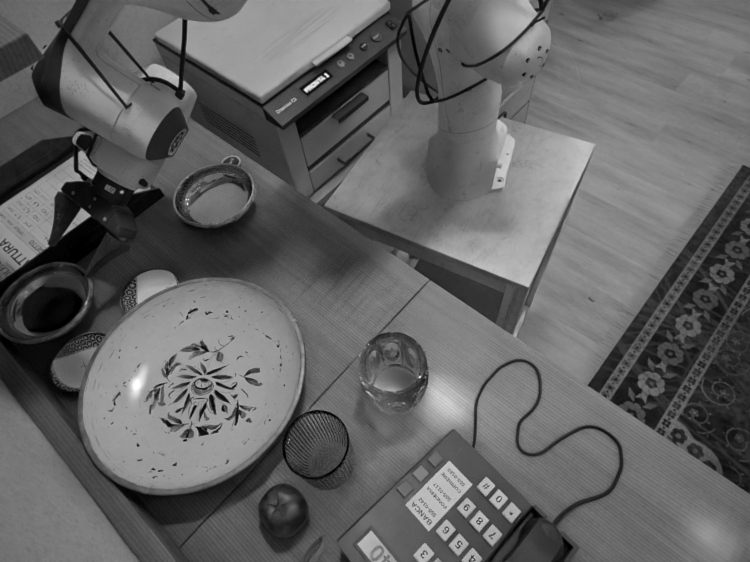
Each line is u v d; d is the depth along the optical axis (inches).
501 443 27.41
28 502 20.09
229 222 34.70
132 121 25.96
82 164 40.78
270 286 33.78
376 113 54.34
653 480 25.96
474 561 22.92
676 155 83.70
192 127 42.70
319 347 31.17
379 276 33.58
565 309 70.45
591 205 79.60
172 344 31.31
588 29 102.85
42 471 23.56
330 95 49.32
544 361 29.67
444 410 28.57
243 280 34.19
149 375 30.36
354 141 53.76
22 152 38.81
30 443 25.17
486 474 25.64
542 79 96.02
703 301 69.37
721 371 64.18
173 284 33.90
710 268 71.97
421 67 27.99
